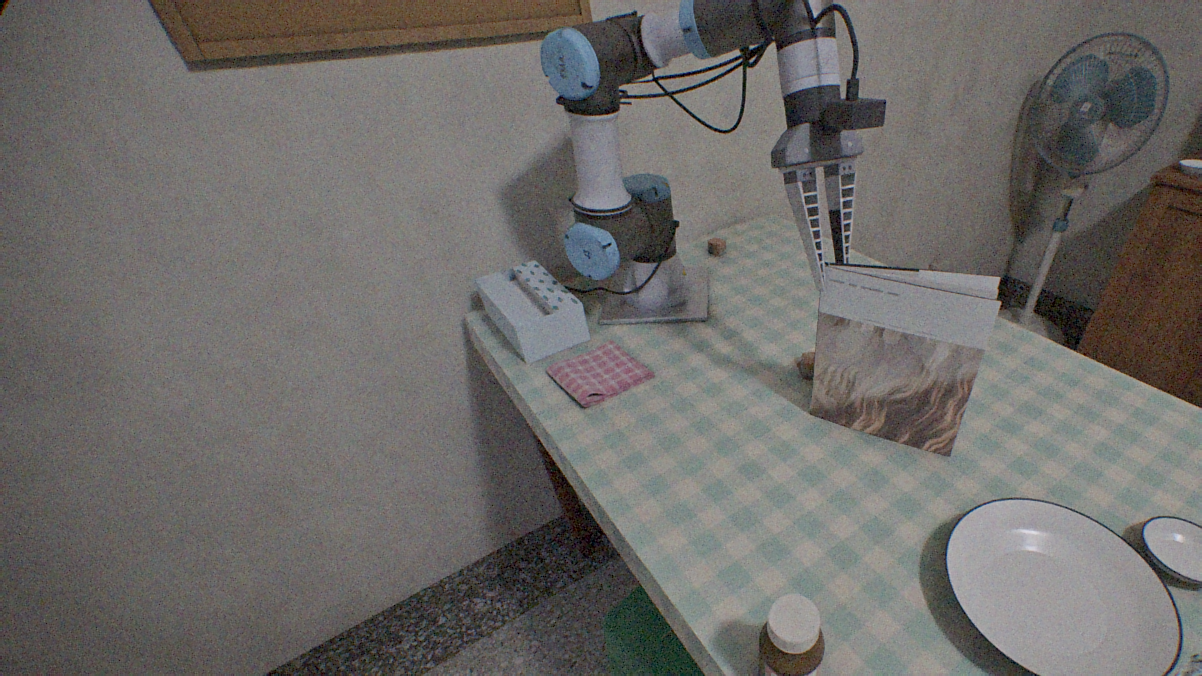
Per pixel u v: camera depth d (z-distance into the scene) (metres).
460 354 1.062
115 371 0.771
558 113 0.952
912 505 0.647
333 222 0.833
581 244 0.807
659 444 0.733
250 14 0.674
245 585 1.033
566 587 1.405
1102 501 0.645
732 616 0.544
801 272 1.103
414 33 0.769
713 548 0.606
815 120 0.553
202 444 0.876
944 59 1.488
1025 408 0.775
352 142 0.800
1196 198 1.486
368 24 0.740
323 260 0.850
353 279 0.887
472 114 0.874
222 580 1.003
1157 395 0.791
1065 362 0.857
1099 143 1.630
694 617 0.544
